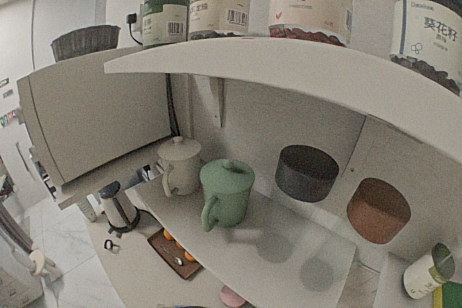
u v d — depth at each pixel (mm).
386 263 199
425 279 104
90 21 1245
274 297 195
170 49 89
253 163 362
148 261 586
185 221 304
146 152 421
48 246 1037
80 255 1132
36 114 174
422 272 116
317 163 164
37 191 1438
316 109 233
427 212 152
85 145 290
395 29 63
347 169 227
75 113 247
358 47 155
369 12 119
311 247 266
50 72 167
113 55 261
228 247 267
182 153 311
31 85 142
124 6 448
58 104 208
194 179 349
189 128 437
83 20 1157
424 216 157
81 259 1101
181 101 437
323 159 171
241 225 307
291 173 154
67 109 229
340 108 209
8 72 593
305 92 55
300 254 256
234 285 211
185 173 325
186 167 319
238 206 268
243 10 138
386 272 182
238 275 225
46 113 191
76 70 212
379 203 116
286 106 263
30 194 1327
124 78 307
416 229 170
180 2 170
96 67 244
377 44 136
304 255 254
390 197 121
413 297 113
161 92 400
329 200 277
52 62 1125
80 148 282
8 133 864
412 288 121
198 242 270
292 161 164
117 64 160
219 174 262
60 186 274
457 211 106
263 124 307
